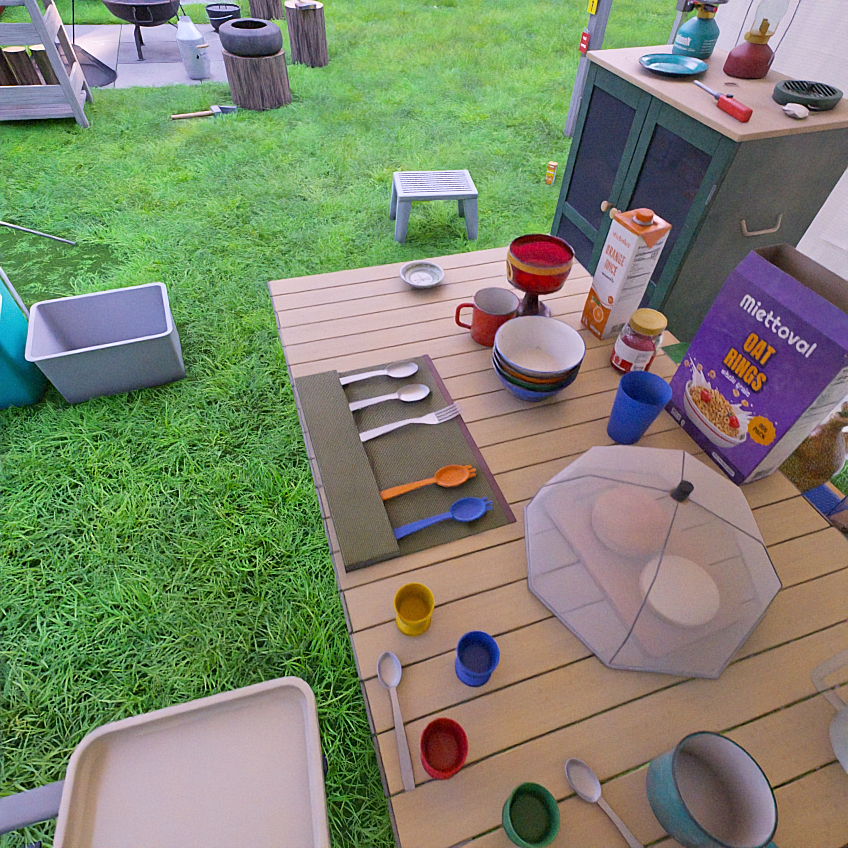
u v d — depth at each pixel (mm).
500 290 988
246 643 1281
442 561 699
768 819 469
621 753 558
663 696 596
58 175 2843
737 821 512
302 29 4163
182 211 2697
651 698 594
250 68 3501
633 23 5500
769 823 465
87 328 1917
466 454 815
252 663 1236
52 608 1328
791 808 534
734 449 781
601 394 919
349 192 2896
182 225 2526
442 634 632
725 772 530
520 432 853
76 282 2249
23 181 2795
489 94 3969
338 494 743
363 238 2573
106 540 1459
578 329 1040
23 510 1486
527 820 500
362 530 706
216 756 523
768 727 581
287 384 1840
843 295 651
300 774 515
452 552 705
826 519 763
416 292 1106
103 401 1781
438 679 598
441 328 1027
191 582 1366
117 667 1235
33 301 2164
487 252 1222
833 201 1479
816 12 1462
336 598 1368
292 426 1724
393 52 4624
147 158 3098
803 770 556
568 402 903
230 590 1355
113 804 497
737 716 586
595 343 1012
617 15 5779
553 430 862
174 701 1204
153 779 510
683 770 548
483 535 724
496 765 546
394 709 569
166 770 514
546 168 3162
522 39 5043
